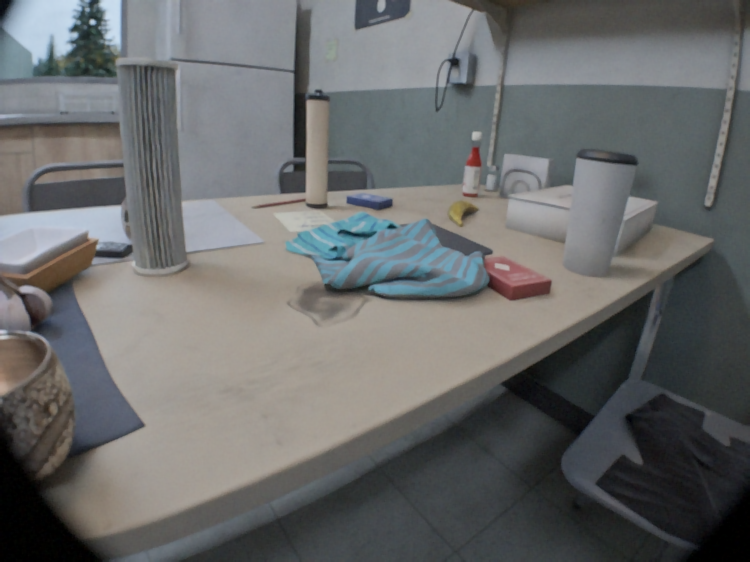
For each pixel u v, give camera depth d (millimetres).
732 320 835
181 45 1891
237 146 2209
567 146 1141
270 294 423
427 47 1562
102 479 182
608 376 1105
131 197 422
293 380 286
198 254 523
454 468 1057
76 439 202
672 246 741
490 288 480
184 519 177
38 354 190
